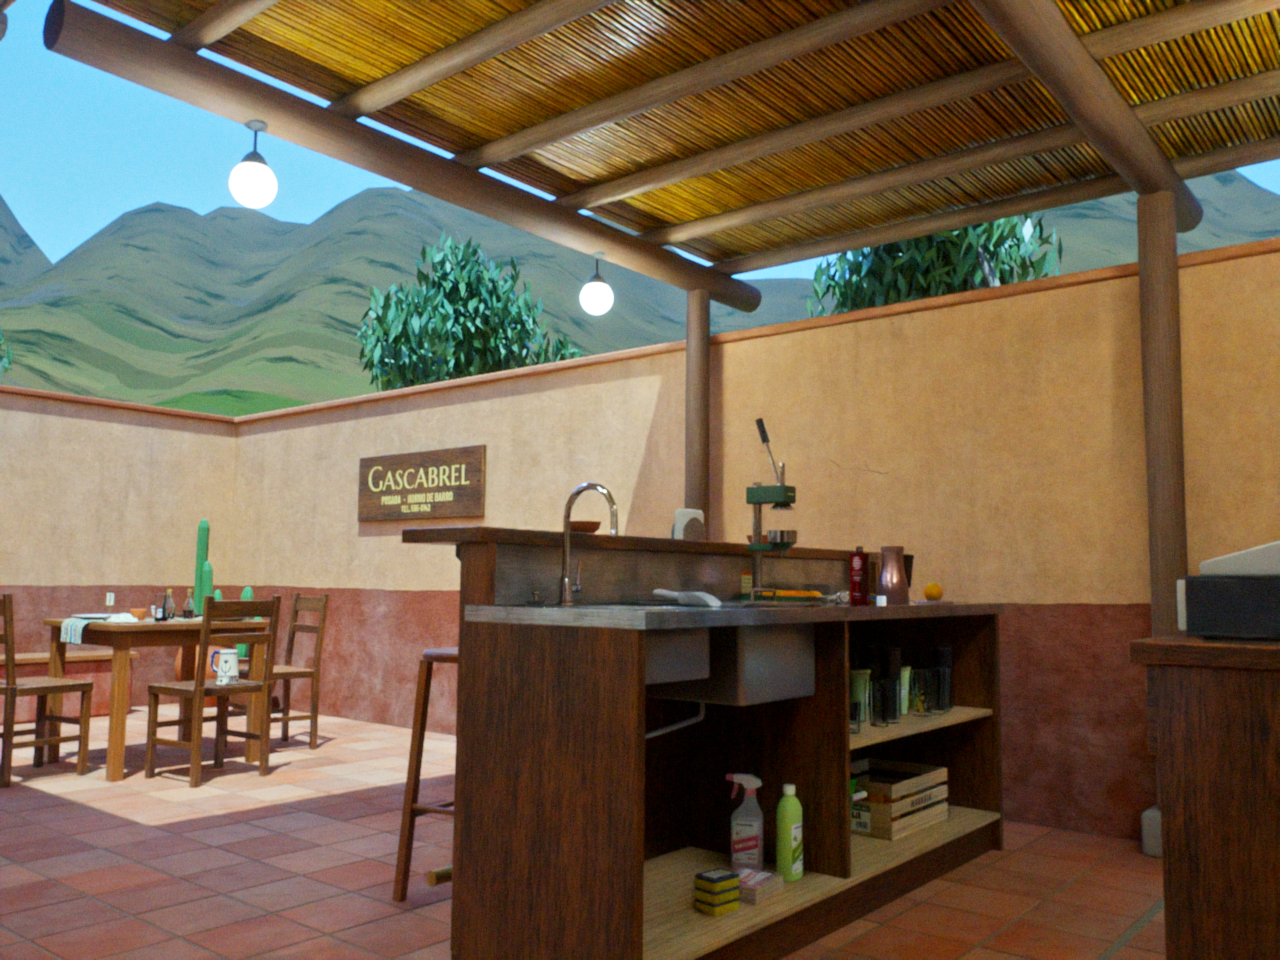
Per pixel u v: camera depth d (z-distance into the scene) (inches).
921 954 109.41
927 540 185.25
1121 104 134.83
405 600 276.66
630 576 124.74
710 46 135.37
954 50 135.71
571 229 181.33
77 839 153.43
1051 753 168.94
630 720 89.89
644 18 128.90
